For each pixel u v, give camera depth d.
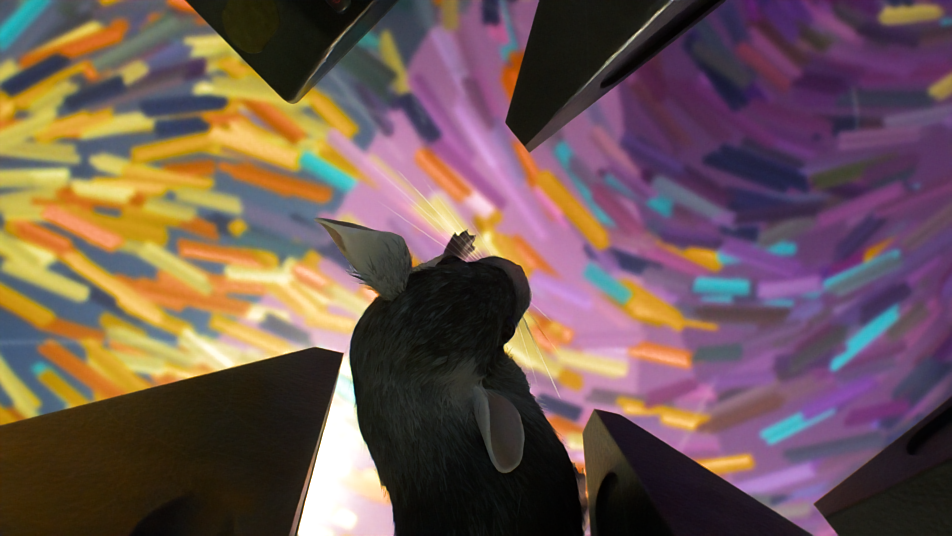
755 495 0.237
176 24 0.217
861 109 0.227
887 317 0.234
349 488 0.232
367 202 0.224
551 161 0.225
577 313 0.230
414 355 0.085
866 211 0.230
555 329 0.230
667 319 0.231
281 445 0.067
